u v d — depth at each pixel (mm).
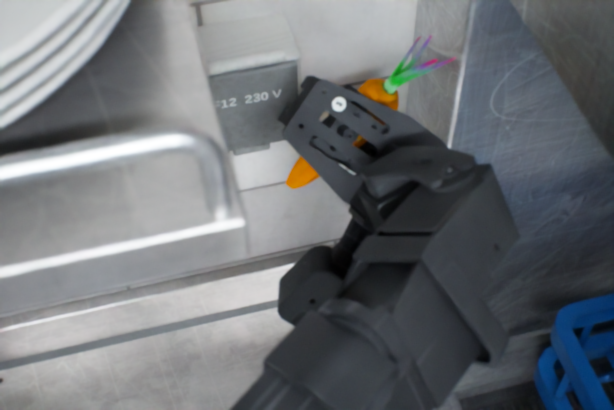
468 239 399
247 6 607
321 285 495
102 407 812
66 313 808
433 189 418
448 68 604
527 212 742
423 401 376
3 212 274
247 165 736
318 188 785
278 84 585
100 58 320
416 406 378
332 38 651
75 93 309
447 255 382
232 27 606
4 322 802
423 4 628
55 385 827
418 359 370
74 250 264
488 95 610
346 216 830
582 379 719
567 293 880
